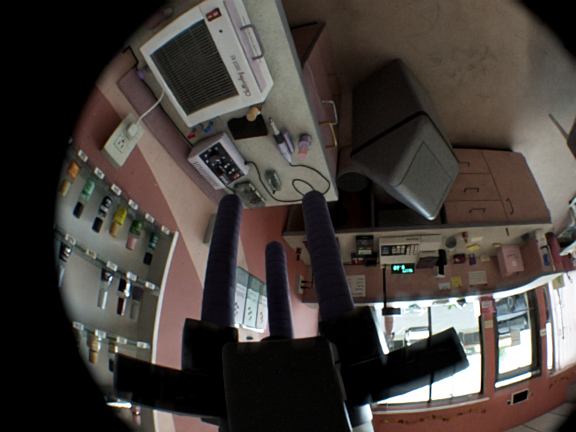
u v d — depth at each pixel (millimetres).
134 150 378
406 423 2345
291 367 53
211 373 67
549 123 1151
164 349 438
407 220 1262
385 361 76
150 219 380
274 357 54
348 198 1999
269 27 303
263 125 522
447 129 1452
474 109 1255
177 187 559
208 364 68
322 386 51
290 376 51
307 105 486
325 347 59
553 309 2561
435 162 816
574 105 898
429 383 66
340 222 1757
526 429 1592
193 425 427
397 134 787
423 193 838
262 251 1107
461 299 1494
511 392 2198
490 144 1503
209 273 99
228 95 363
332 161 820
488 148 1535
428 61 1012
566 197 1901
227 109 390
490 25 689
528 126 1250
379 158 811
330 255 120
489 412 2145
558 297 2360
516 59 821
